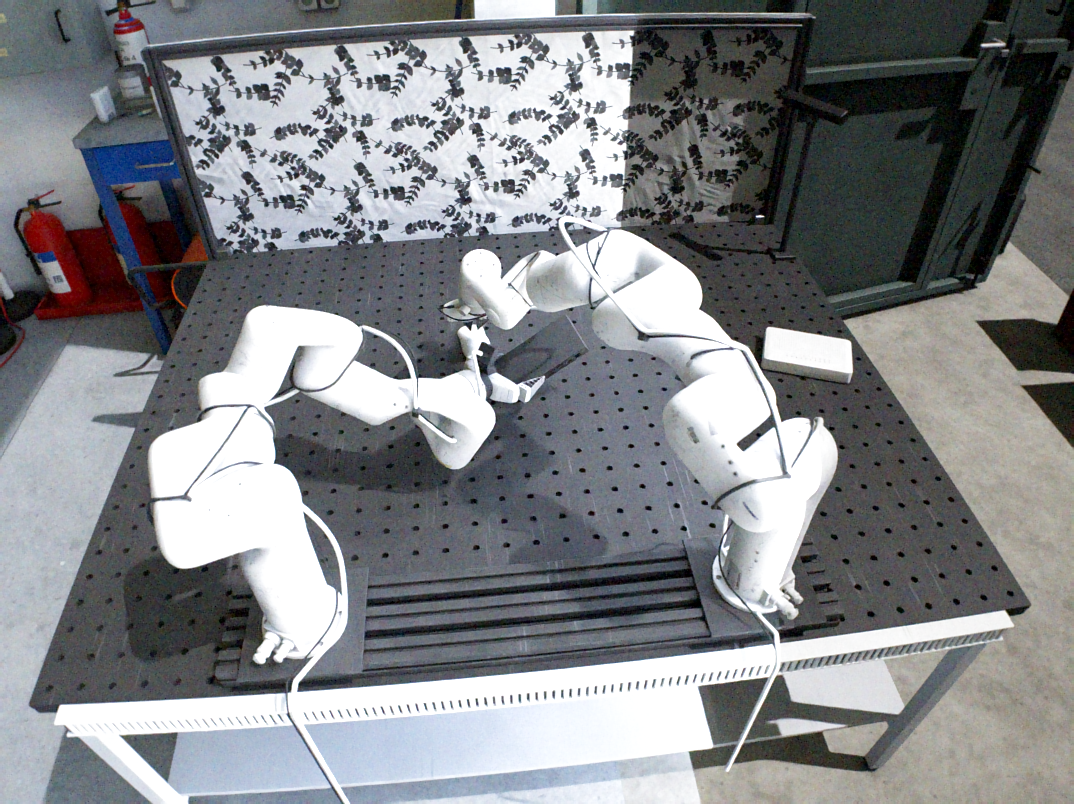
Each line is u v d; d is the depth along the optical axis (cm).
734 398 88.7
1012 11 217.8
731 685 153.8
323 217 190.3
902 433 140.0
